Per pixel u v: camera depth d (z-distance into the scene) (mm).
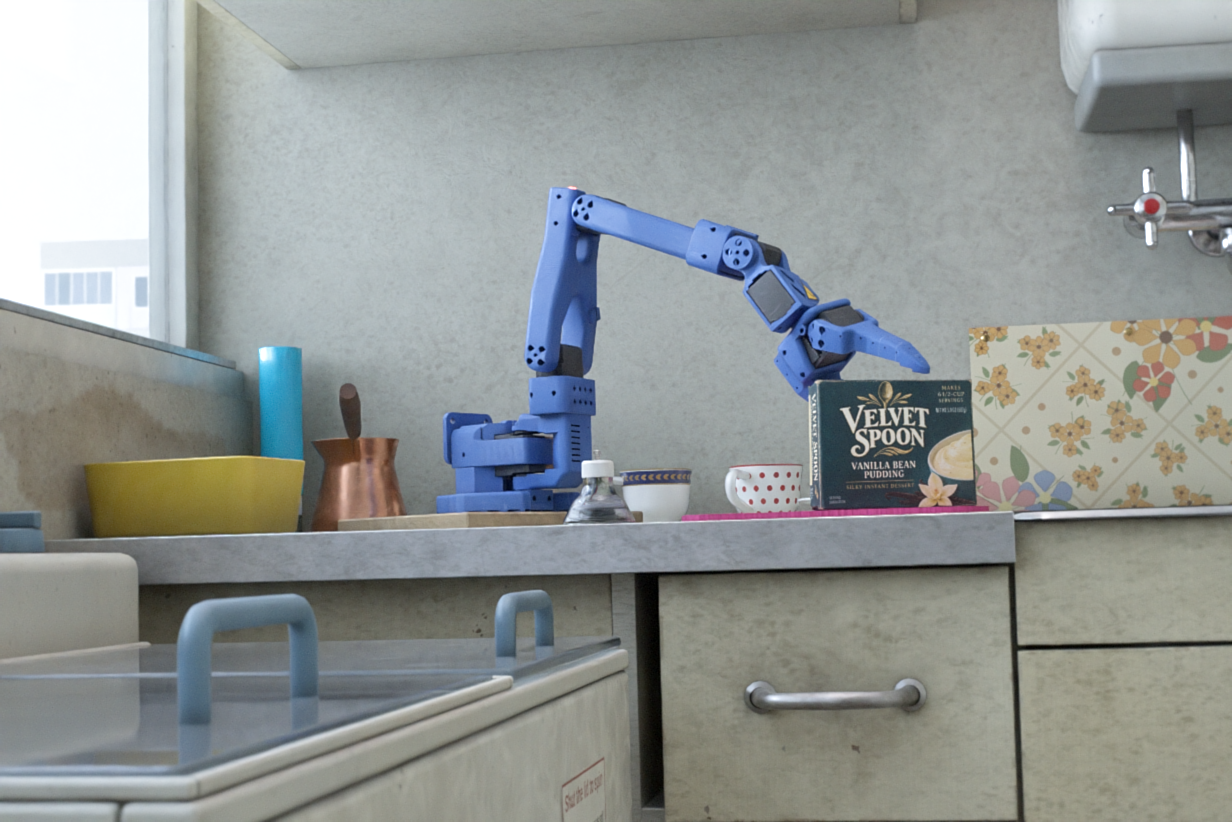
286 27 1639
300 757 538
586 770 978
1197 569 1126
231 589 1249
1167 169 1633
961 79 1671
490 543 1185
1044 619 1139
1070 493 1623
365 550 1199
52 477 1343
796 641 1164
